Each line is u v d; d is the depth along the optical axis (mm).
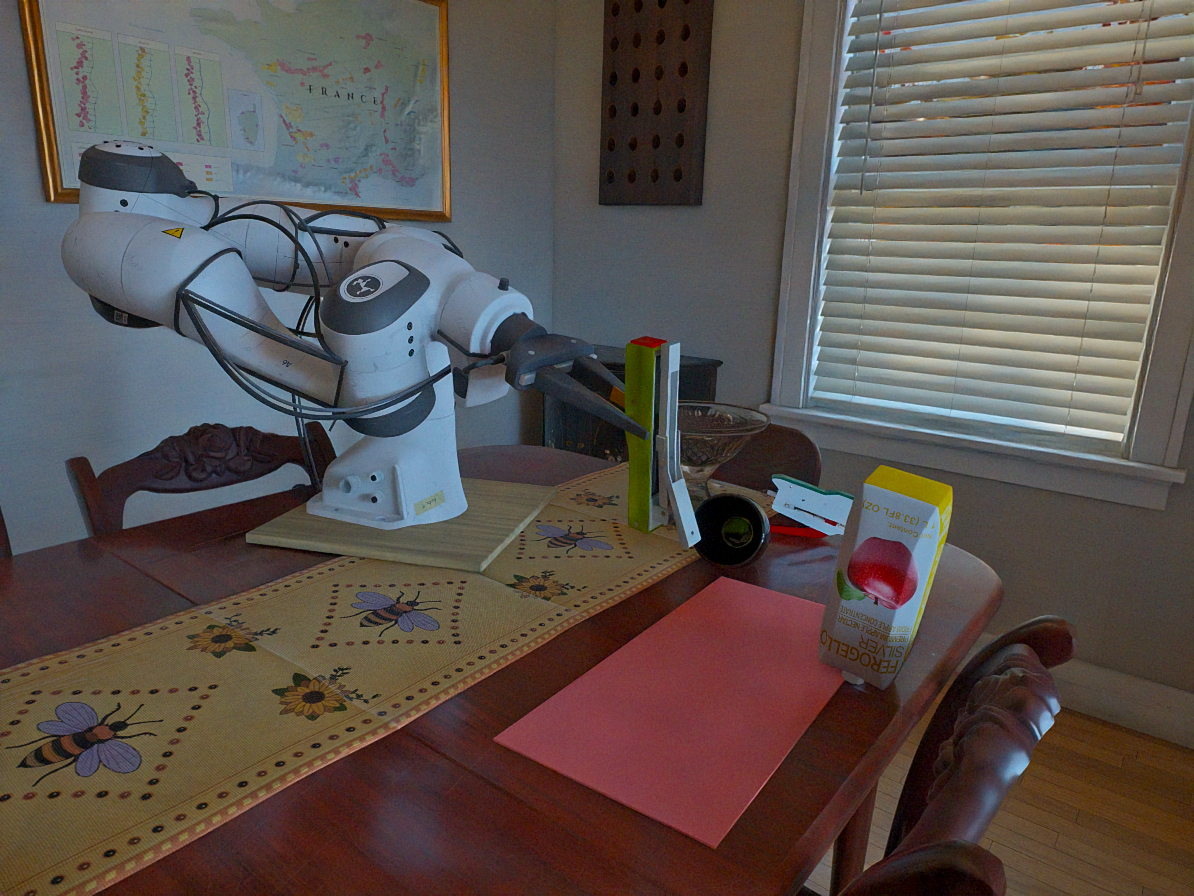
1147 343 1872
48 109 1641
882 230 2227
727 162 2446
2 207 1629
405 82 2300
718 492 1305
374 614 849
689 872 514
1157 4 1774
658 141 2528
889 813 1689
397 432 846
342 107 2160
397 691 706
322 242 1011
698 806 572
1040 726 539
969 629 860
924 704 724
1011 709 548
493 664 755
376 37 2202
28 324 1700
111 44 1712
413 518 1074
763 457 1363
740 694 716
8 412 1701
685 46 2387
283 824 545
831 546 1087
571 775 601
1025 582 2133
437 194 2461
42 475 1772
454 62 2444
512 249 2779
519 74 2659
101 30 1693
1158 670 1978
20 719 650
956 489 2200
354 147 2210
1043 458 1999
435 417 1071
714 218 2508
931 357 2192
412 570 964
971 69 2017
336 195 2193
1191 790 1790
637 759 622
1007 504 2125
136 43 1749
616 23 2520
